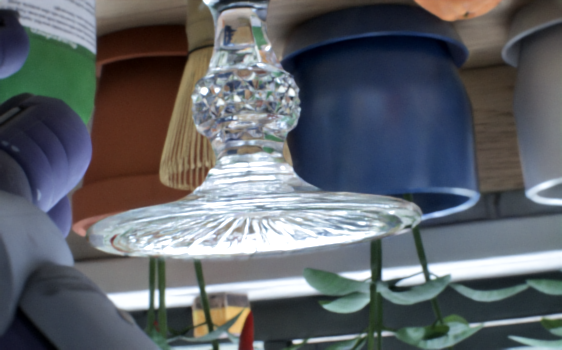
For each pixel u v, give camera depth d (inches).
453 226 26.60
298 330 31.86
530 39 22.70
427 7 17.65
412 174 21.20
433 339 21.01
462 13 17.21
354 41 22.18
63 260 3.58
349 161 21.42
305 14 22.48
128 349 3.14
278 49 24.74
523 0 22.40
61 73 15.95
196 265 23.42
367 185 21.21
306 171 22.18
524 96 22.40
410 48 22.10
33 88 15.41
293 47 22.76
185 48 22.12
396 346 31.23
